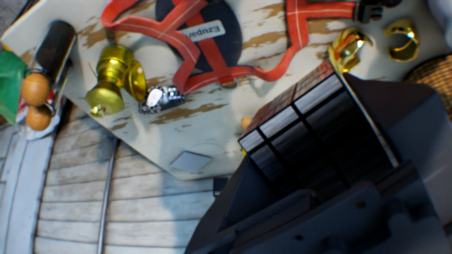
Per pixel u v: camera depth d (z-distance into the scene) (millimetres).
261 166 146
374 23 342
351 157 131
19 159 1252
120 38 380
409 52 358
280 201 92
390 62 401
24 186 1135
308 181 141
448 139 71
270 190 148
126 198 892
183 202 796
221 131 586
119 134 604
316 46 388
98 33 370
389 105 84
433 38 346
